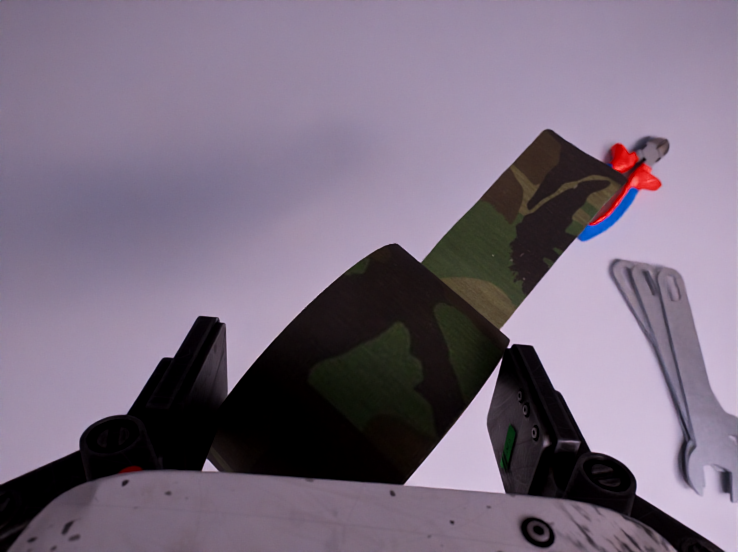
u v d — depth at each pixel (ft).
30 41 1.971
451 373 0.454
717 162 2.099
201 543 0.224
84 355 1.644
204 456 0.435
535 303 1.840
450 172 1.969
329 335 0.450
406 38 2.142
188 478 0.254
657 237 1.967
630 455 1.709
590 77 2.170
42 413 1.581
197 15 2.079
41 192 1.794
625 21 2.282
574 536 0.248
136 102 1.934
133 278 1.733
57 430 1.571
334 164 1.933
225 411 0.462
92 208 1.794
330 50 2.088
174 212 1.817
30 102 1.894
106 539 0.223
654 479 1.693
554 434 0.371
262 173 1.894
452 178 1.962
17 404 1.582
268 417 0.446
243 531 0.231
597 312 1.852
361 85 2.051
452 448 1.663
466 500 0.259
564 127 2.081
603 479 0.352
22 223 1.754
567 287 1.870
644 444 1.724
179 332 1.693
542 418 0.389
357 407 0.433
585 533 0.251
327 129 1.976
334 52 2.087
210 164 1.886
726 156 2.112
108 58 1.981
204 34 2.055
